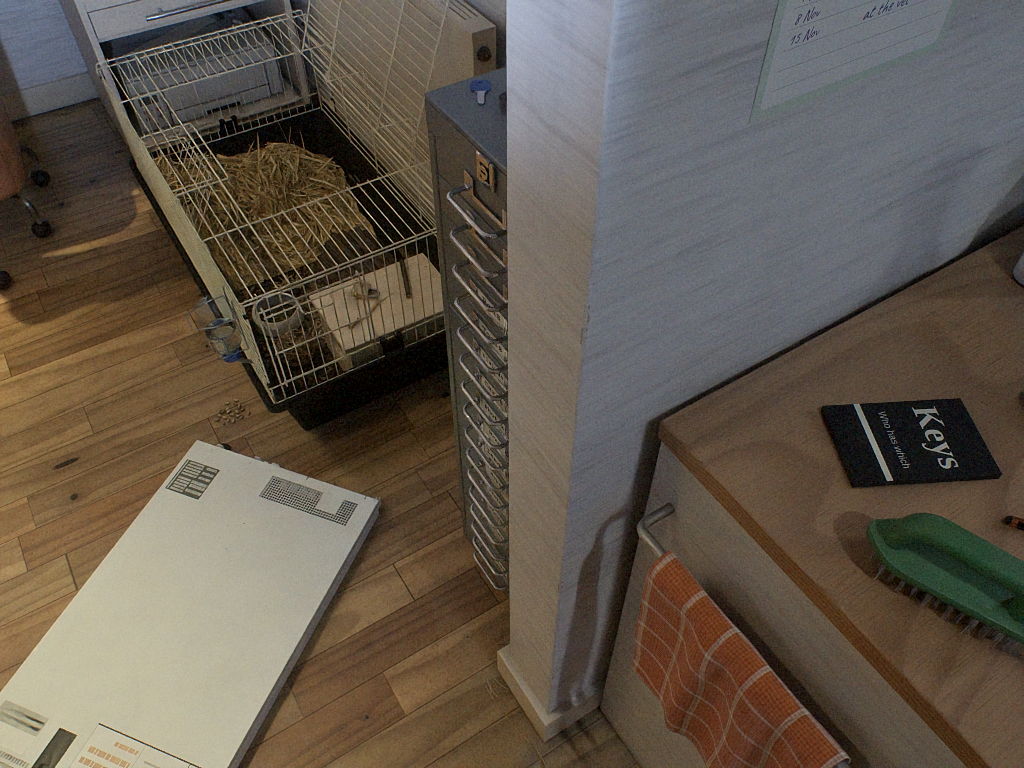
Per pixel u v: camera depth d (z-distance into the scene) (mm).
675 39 505
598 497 890
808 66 594
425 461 1776
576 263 627
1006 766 599
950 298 919
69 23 2468
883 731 713
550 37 531
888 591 688
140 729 1369
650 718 1225
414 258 1934
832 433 789
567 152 571
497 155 845
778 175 667
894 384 837
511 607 1256
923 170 802
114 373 1939
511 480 992
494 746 1393
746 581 809
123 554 1580
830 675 748
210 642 1467
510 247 717
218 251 2109
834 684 749
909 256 922
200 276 1891
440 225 1053
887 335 882
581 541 945
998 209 975
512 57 582
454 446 1802
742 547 788
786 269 782
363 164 2193
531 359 781
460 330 1078
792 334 887
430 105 924
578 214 594
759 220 697
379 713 1429
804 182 696
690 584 812
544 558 1008
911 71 674
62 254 2216
